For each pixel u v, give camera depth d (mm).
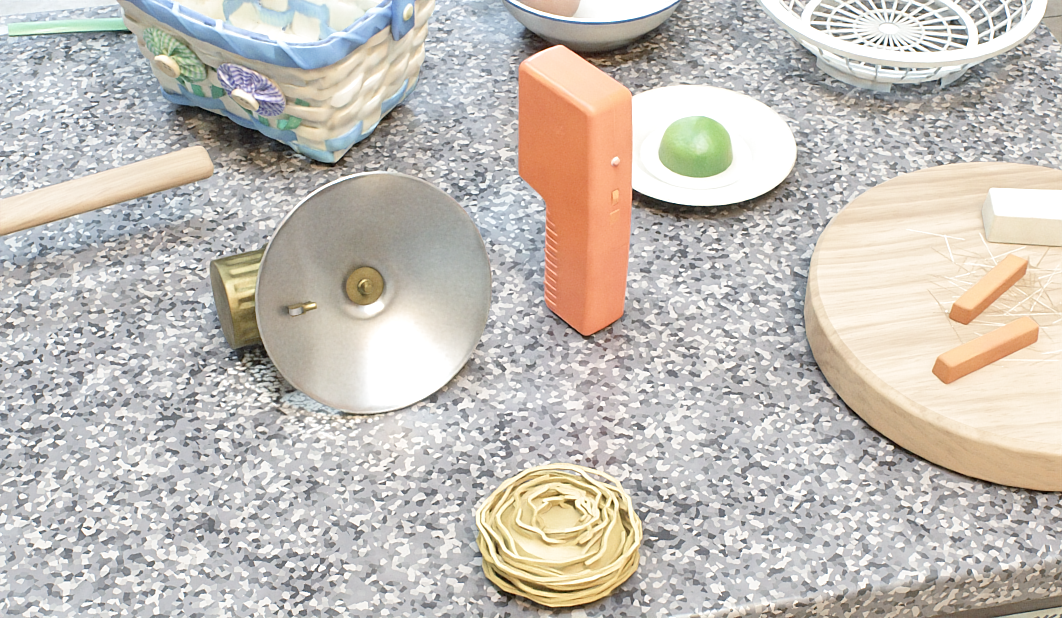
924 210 994
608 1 1210
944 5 1201
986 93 1141
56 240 1020
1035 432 863
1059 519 866
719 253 1017
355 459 892
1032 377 892
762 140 1082
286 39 1159
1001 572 844
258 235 1025
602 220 905
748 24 1201
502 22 1200
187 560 841
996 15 1212
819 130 1109
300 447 898
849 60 1169
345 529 856
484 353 952
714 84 1146
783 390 932
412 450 897
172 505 867
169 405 919
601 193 893
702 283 997
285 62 987
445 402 923
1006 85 1148
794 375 941
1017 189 978
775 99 1134
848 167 1080
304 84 1006
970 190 1008
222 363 944
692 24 1200
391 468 887
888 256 963
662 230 1032
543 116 894
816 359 941
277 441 901
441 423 911
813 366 946
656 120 1101
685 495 875
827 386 935
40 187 1058
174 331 962
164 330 963
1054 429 865
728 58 1169
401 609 820
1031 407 876
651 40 1185
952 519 865
